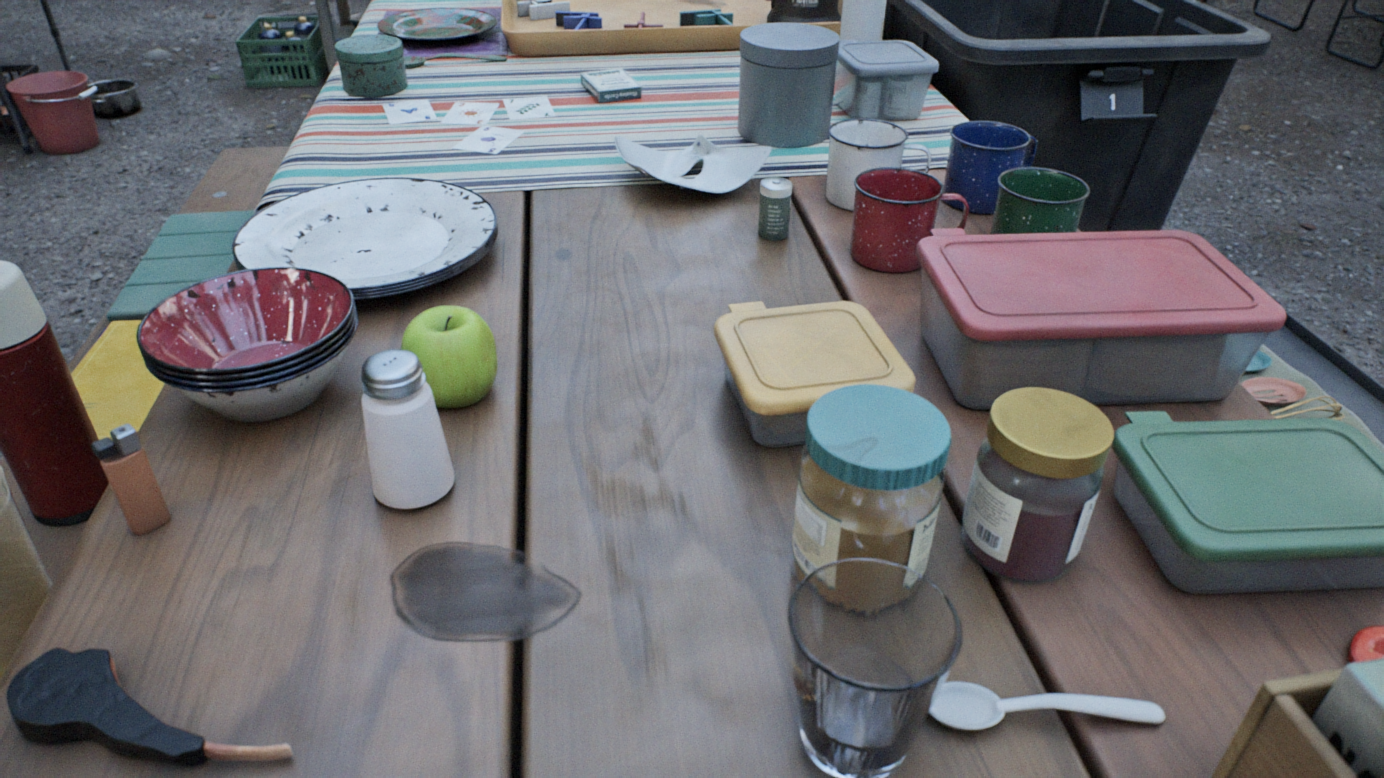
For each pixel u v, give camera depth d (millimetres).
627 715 540
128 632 584
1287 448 660
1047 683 573
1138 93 1448
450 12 1716
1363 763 407
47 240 2989
